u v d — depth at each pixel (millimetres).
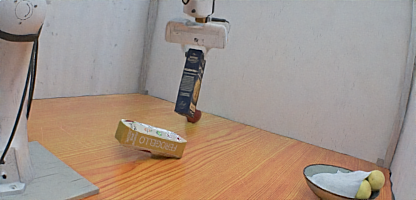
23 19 373
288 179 792
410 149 704
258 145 1071
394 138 978
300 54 1200
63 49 1240
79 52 1315
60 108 1106
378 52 1019
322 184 664
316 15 1147
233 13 1365
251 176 778
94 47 1385
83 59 1346
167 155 800
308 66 1189
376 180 593
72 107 1154
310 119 1201
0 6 346
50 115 992
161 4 1611
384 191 770
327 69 1145
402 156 778
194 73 893
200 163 815
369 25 1025
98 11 1345
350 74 1090
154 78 1684
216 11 1419
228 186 697
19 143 477
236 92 1390
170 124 1161
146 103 1469
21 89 469
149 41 1655
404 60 955
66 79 1293
